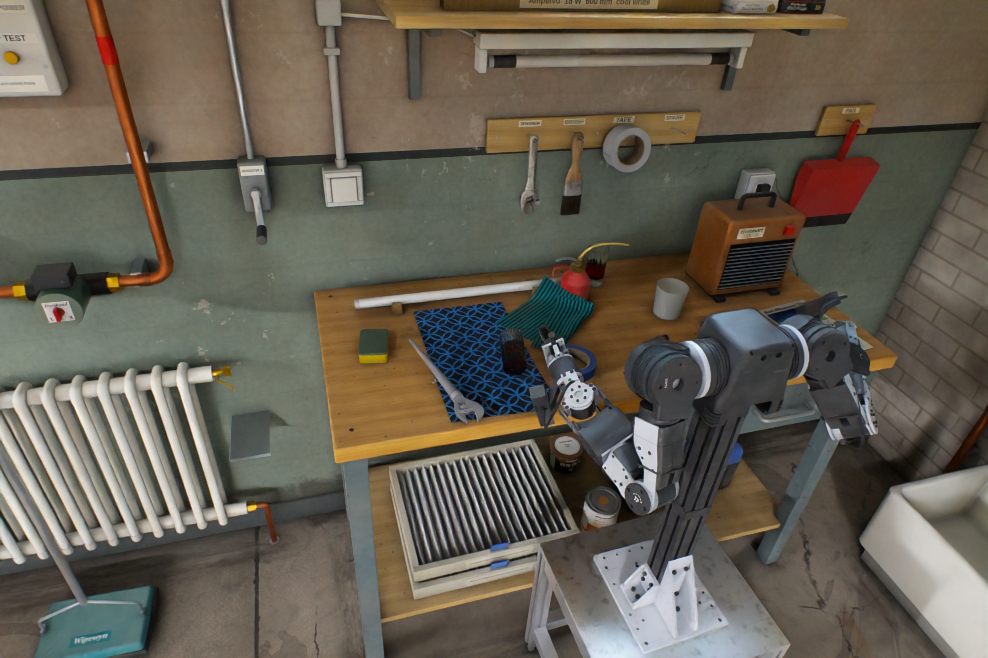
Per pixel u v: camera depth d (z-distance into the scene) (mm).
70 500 1737
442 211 1694
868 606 2043
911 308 2381
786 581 2100
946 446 2313
